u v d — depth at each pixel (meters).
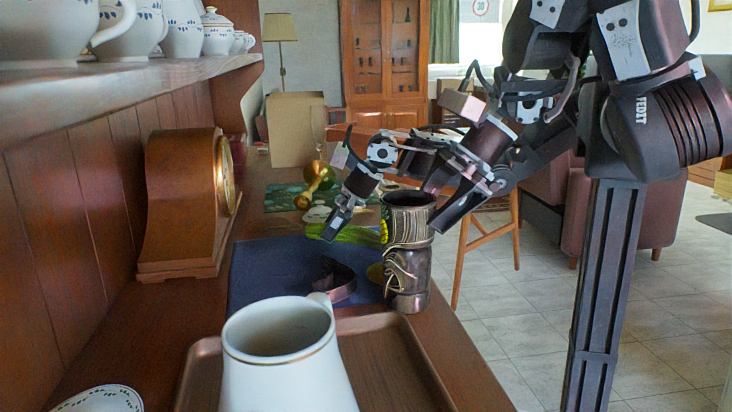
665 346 1.990
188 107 1.302
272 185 1.279
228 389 0.293
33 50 0.257
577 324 0.735
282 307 0.343
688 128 0.440
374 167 0.823
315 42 5.506
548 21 0.467
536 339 2.060
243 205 1.124
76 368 0.554
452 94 0.580
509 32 0.530
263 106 3.811
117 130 0.762
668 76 0.434
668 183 2.545
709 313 2.220
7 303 0.447
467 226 2.214
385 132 0.808
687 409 1.648
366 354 0.552
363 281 0.741
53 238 0.539
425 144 0.807
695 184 4.199
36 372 0.486
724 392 1.523
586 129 0.626
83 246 0.612
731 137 0.436
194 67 0.439
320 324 0.337
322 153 1.479
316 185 1.126
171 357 0.569
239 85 1.686
